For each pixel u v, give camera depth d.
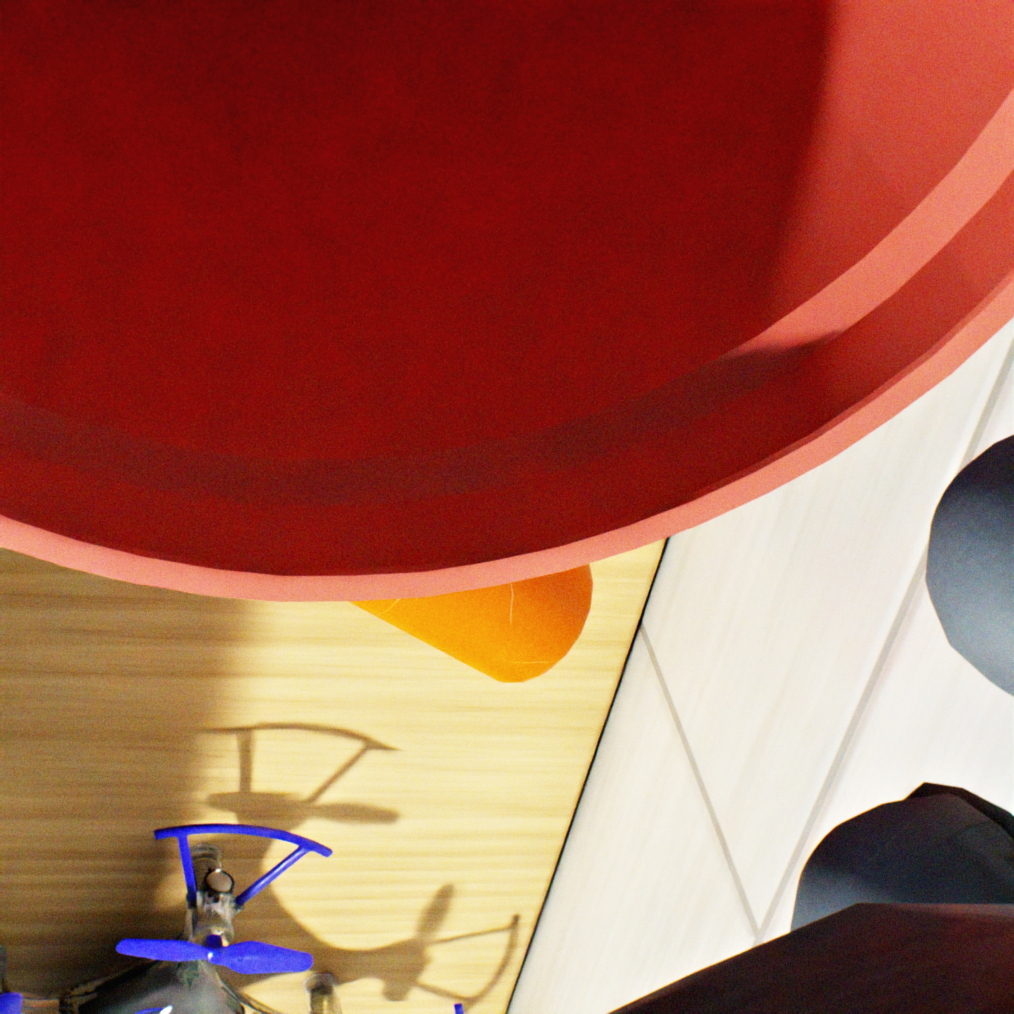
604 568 0.516
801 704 0.442
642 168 0.278
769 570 0.461
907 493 0.400
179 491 0.241
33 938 0.564
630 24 0.299
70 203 0.273
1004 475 0.098
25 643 0.499
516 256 0.276
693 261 0.261
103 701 0.515
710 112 0.276
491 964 0.605
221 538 0.237
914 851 0.101
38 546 0.226
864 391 0.235
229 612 0.504
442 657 0.525
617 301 0.262
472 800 0.560
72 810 0.536
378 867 0.570
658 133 0.281
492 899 0.587
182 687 0.516
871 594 0.413
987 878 0.100
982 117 0.235
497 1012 0.620
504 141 0.295
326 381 0.259
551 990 0.590
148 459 0.240
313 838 0.558
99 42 0.311
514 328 0.265
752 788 0.464
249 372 0.258
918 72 0.247
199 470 0.242
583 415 0.250
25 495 0.227
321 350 0.264
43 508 0.227
